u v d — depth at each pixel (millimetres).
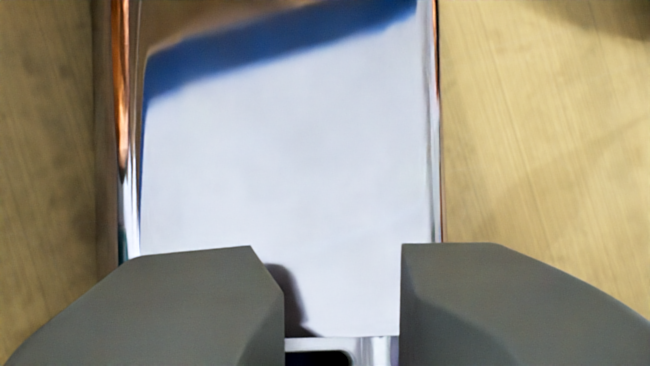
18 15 277
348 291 268
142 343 179
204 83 264
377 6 272
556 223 300
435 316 192
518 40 301
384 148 271
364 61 271
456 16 298
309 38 269
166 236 261
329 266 268
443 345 191
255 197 265
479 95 298
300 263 266
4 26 276
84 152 278
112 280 204
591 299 192
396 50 273
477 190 297
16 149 275
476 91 298
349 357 275
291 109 268
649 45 308
